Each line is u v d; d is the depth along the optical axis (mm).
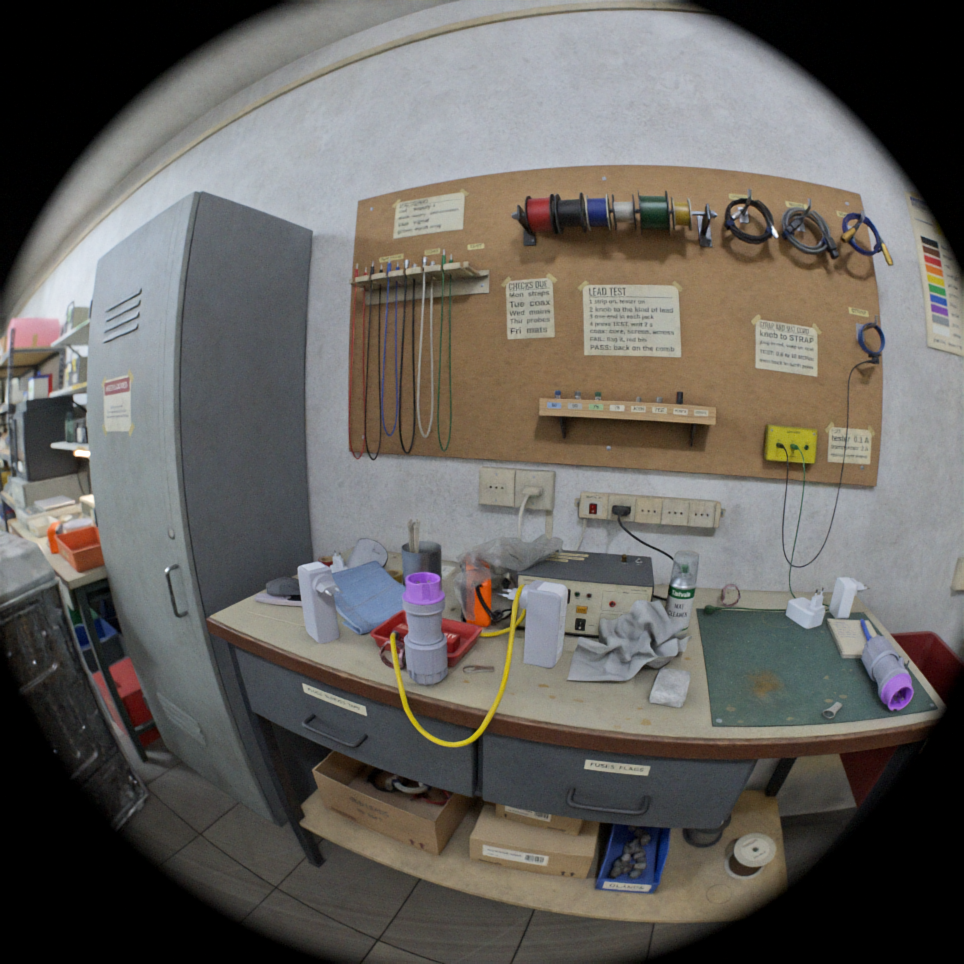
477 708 558
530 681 621
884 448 738
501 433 1025
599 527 1000
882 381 705
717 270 808
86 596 1016
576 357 943
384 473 1164
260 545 1064
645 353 892
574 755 526
